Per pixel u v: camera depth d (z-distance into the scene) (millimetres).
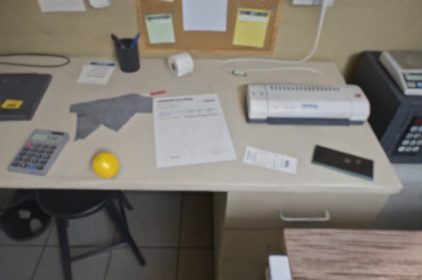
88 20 1131
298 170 826
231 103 1025
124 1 1086
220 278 1184
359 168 823
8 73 1077
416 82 924
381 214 1160
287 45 1193
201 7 1085
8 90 1007
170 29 1138
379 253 534
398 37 1170
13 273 1384
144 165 827
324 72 1171
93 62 1181
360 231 563
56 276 1379
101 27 1148
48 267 1406
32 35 1170
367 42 1184
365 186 795
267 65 1197
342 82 1126
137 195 1693
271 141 902
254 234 971
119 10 1106
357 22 1133
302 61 1167
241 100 1037
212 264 1432
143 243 1497
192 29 1137
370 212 889
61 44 1194
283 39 1177
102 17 1123
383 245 545
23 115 923
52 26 1146
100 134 908
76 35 1169
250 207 874
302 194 833
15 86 1023
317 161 837
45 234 1520
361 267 516
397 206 1125
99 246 1483
